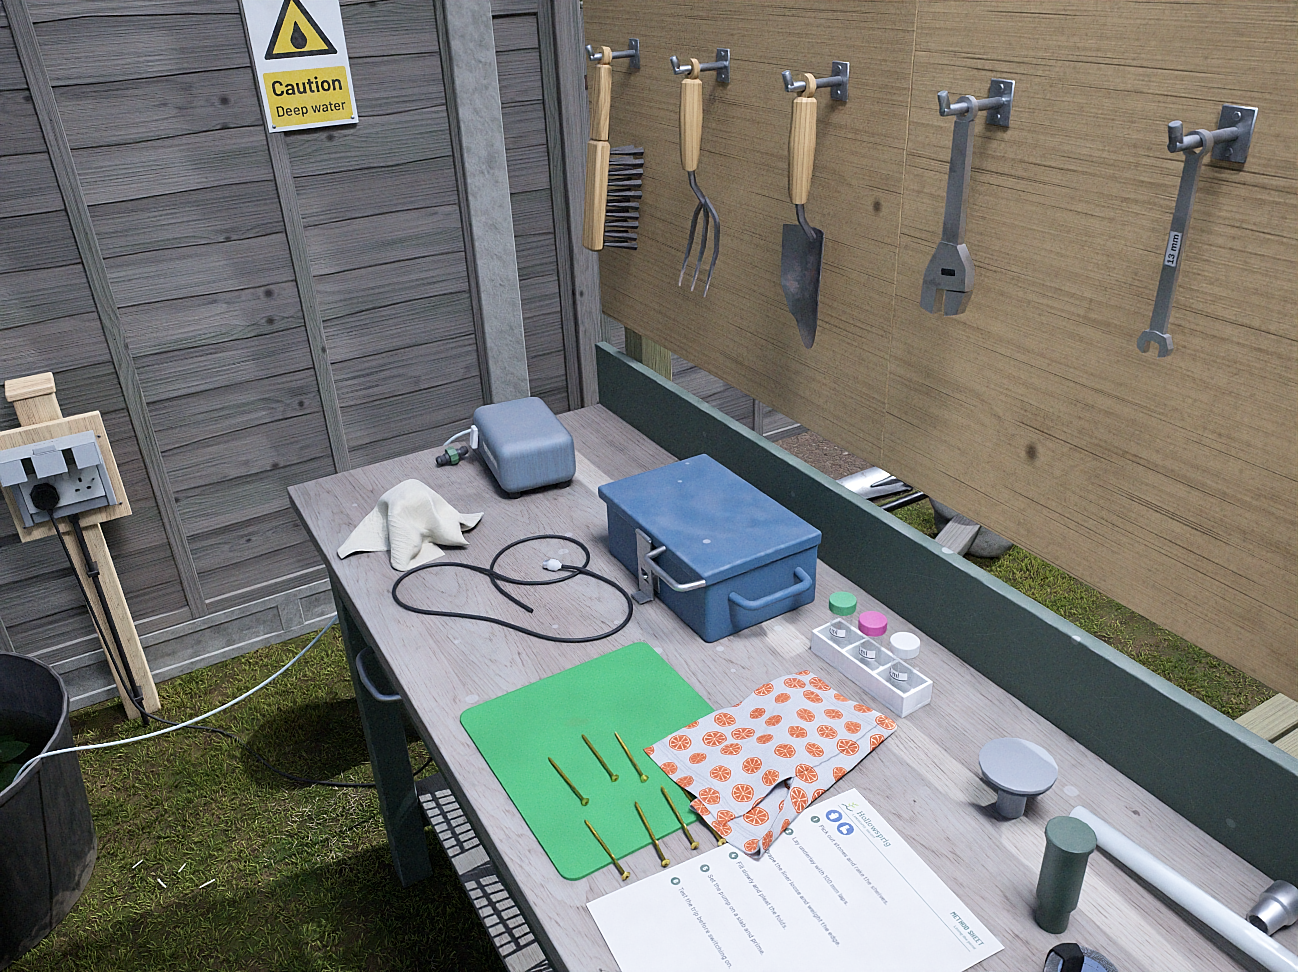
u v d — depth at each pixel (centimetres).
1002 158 96.4
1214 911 85.1
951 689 115.7
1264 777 89.1
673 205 150.1
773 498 146.6
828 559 138.6
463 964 186.5
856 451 128.1
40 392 210.3
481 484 164.1
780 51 120.0
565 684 118.6
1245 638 87.9
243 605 265.8
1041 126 91.8
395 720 184.6
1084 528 99.9
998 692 115.0
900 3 102.1
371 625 131.1
